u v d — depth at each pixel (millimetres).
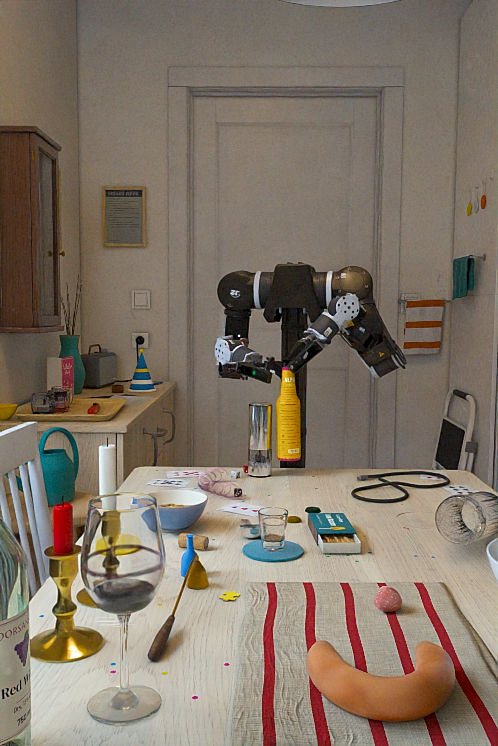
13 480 1400
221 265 3227
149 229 3135
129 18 3058
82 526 1858
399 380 3173
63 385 2475
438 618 871
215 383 3267
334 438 3281
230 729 644
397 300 3096
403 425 3190
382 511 1347
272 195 3189
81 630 811
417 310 3082
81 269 3156
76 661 767
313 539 1180
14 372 2320
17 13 2320
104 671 746
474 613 895
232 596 938
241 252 3214
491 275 2599
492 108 2604
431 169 3090
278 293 1859
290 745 615
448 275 3128
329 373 3260
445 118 3070
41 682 723
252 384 3266
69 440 1868
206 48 3063
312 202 3189
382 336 1699
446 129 3074
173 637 824
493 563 830
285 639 814
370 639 816
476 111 2797
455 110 3066
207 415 3279
